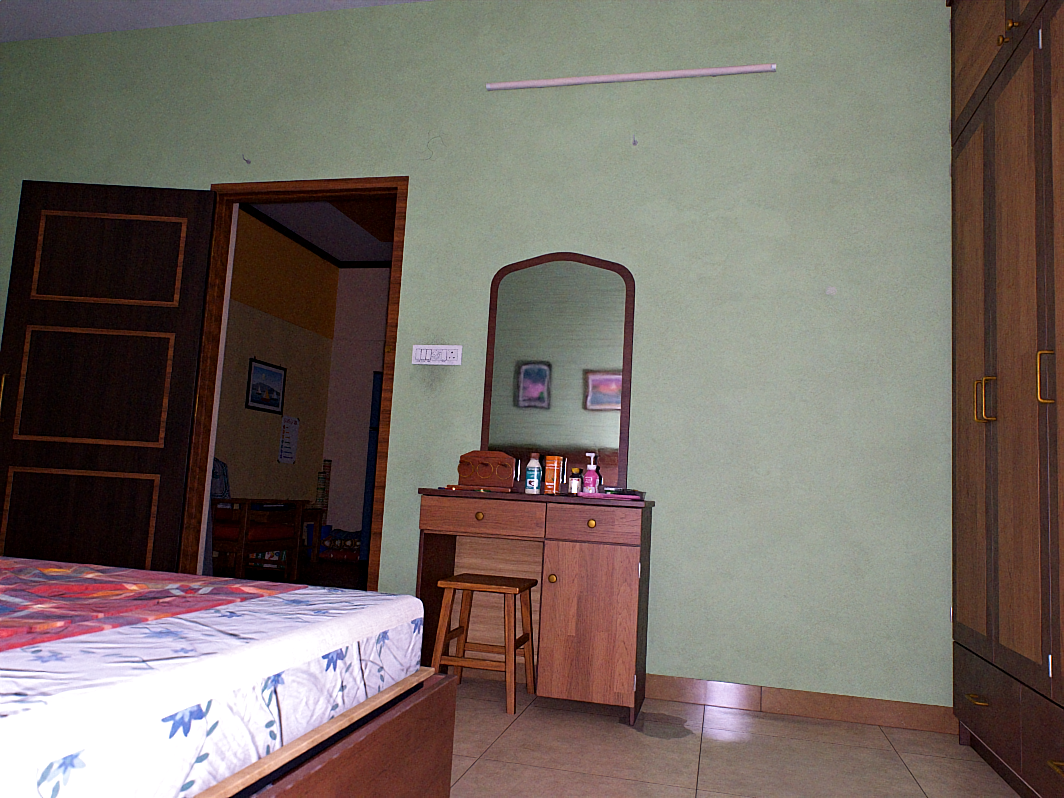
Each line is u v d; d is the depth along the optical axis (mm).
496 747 2375
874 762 2436
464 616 3083
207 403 3730
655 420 3175
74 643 970
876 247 3056
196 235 3717
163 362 3651
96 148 3993
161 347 3659
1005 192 2319
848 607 2927
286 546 5749
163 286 3690
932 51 3095
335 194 3684
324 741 1161
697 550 3077
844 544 2956
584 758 2322
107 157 3971
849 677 2899
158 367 3649
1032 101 2128
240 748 960
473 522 2872
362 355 7988
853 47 3168
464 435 3356
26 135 4110
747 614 3007
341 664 1211
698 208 3237
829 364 3045
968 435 2606
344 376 8006
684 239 3235
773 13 3261
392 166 3589
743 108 3243
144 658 915
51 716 705
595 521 2747
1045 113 2040
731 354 3136
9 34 4144
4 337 3662
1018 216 2208
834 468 2996
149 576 1550
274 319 7041
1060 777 1840
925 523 2901
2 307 4012
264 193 3751
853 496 2969
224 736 929
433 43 3615
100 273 3696
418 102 3597
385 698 1325
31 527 3567
